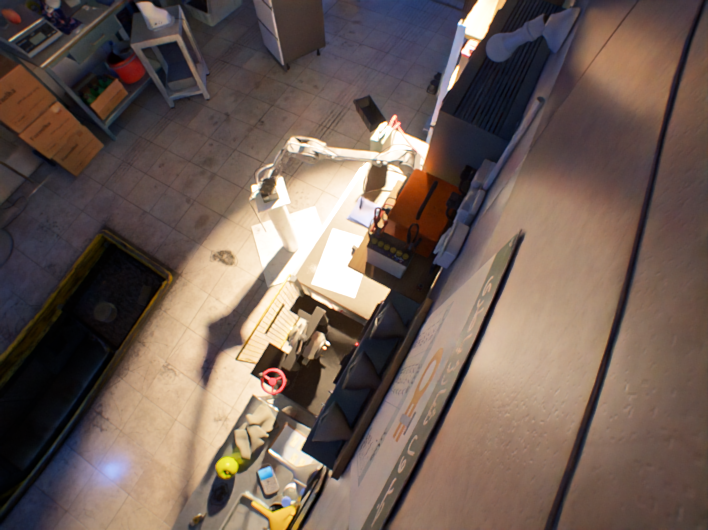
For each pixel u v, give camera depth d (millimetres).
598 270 133
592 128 227
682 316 80
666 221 104
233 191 2790
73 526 1982
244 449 1442
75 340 2871
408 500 207
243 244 2633
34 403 3085
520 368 160
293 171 2846
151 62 3072
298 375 1570
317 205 2737
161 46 3430
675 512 60
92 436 2159
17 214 2752
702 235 86
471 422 183
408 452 260
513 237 299
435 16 3532
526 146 521
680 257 90
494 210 540
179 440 2160
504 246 318
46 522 1991
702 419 64
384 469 306
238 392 2272
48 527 1982
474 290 356
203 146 2950
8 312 2455
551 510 89
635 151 147
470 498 135
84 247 2638
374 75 3212
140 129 3039
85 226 2703
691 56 140
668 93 142
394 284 1028
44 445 3009
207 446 2151
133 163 2908
